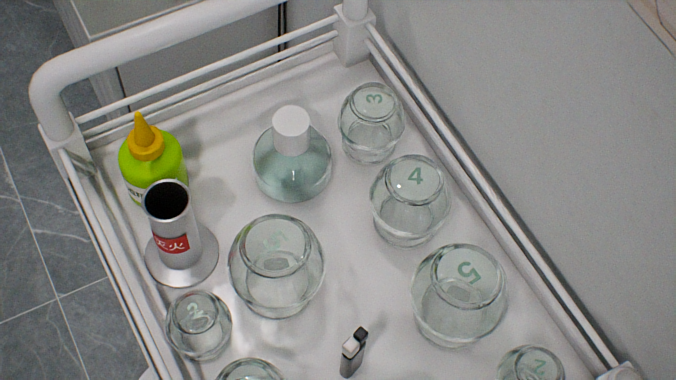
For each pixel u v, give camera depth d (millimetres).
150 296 787
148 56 1222
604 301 752
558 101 691
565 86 672
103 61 738
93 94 1796
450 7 798
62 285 1579
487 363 767
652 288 673
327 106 901
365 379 755
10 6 1907
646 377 737
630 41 578
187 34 763
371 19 877
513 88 749
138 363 1511
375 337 775
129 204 834
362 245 821
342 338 774
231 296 790
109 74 1216
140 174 776
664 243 634
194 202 838
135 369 1505
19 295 1566
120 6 1154
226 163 861
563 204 750
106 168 853
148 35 747
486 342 777
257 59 1352
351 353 688
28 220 1643
